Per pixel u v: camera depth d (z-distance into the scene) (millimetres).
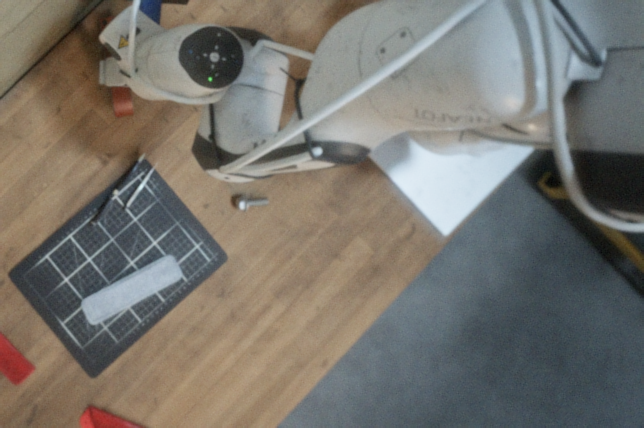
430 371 1647
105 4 975
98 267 928
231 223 939
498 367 1649
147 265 924
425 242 937
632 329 1662
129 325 919
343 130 488
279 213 941
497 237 1687
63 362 915
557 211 1695
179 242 932
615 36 346
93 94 959
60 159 948
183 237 933
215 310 924
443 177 940
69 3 835
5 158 948
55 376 913
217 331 921
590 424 1634
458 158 943
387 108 434
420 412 1635
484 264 1678
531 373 1648
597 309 1667
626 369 1650
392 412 1635
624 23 342
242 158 496
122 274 927
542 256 1682
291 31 972
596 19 353
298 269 932
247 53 628
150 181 942
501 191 1700
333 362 917
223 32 611
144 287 915
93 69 964
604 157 352
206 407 909
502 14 356
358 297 928
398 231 939
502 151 945
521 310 1666
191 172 947
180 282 926
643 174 335
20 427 904
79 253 930
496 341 1656
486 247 1683
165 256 923
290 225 939
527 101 359
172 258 923
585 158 365
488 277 1675
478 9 366
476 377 1646
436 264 1678
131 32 682
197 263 929
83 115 956
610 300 1670
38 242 934
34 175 945
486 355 1652
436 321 1661
